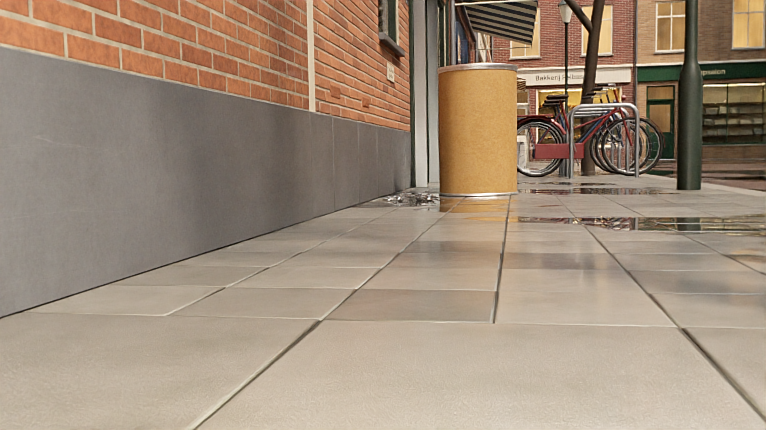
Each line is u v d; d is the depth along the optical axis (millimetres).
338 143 3914
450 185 5151
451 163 5129
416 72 6646
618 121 8595
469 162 5049
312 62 3439
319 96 3561
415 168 6732
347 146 4123
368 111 4745
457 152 5086
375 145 4947
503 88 5036
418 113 6673
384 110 5347
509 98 5079
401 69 6134
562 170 9541
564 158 8703
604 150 8649
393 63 5731
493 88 5004
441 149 5234
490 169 5042
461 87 5031
